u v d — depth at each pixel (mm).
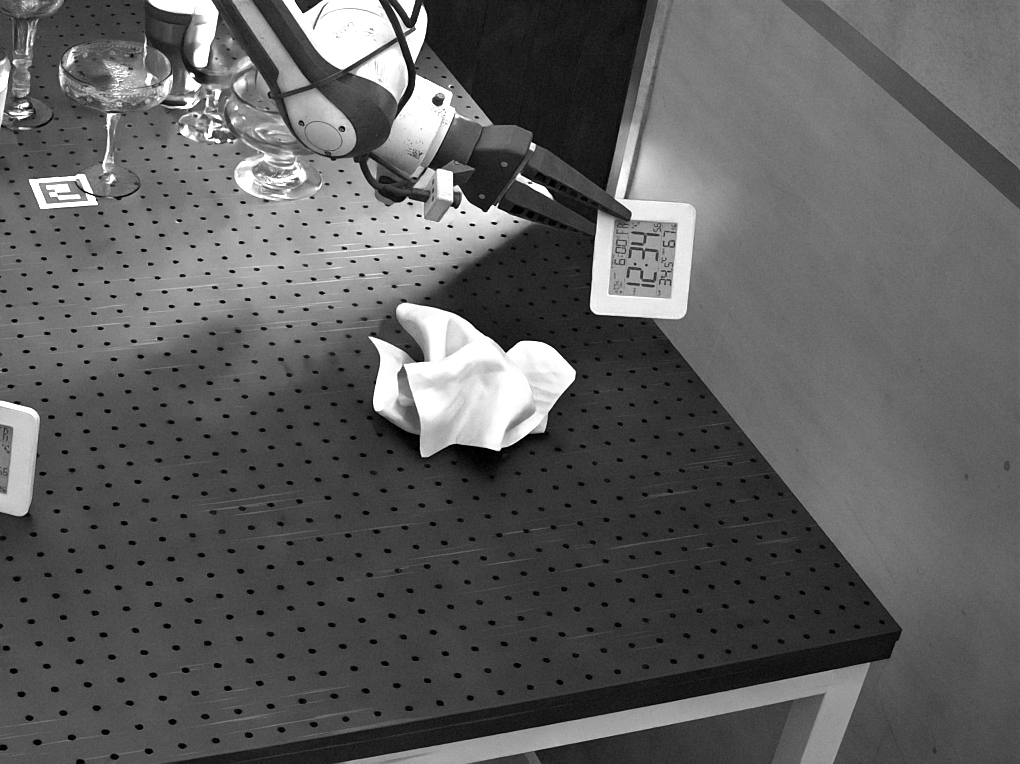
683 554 1731
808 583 1724
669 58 2147
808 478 1990
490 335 1966
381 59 1774
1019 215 1657
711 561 1729
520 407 1766
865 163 1848
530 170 1910
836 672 1707
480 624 1614
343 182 2168
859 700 1944
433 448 1781
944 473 1788
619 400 1909
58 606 1549
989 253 1699
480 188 1942
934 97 1743
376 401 1814
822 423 1958
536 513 1746
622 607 1660
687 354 2179
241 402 1810
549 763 2601
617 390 1923
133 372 1821
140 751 1437
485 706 1536
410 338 1939
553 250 2120
